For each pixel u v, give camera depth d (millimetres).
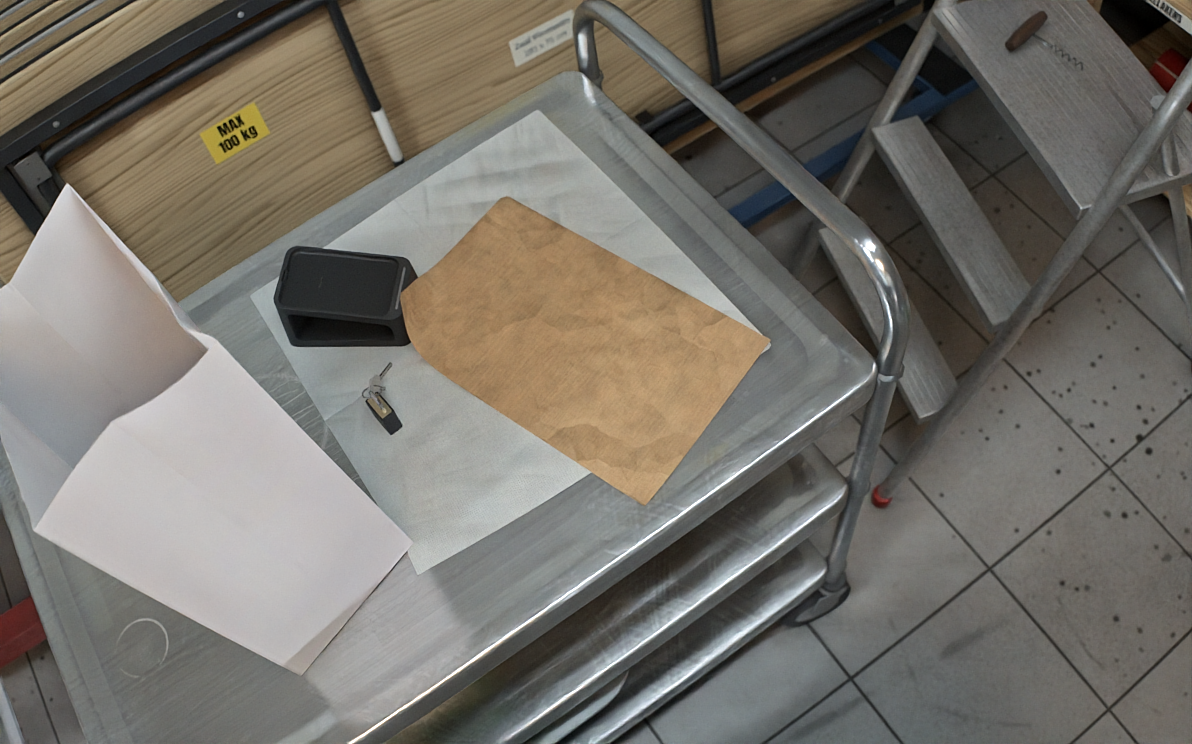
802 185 911
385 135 1529
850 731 1545
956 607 1619
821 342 978
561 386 988
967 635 1594
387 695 855
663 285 1032
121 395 812
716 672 1616
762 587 1435
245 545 736
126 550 623
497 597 894
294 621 825
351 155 1555
